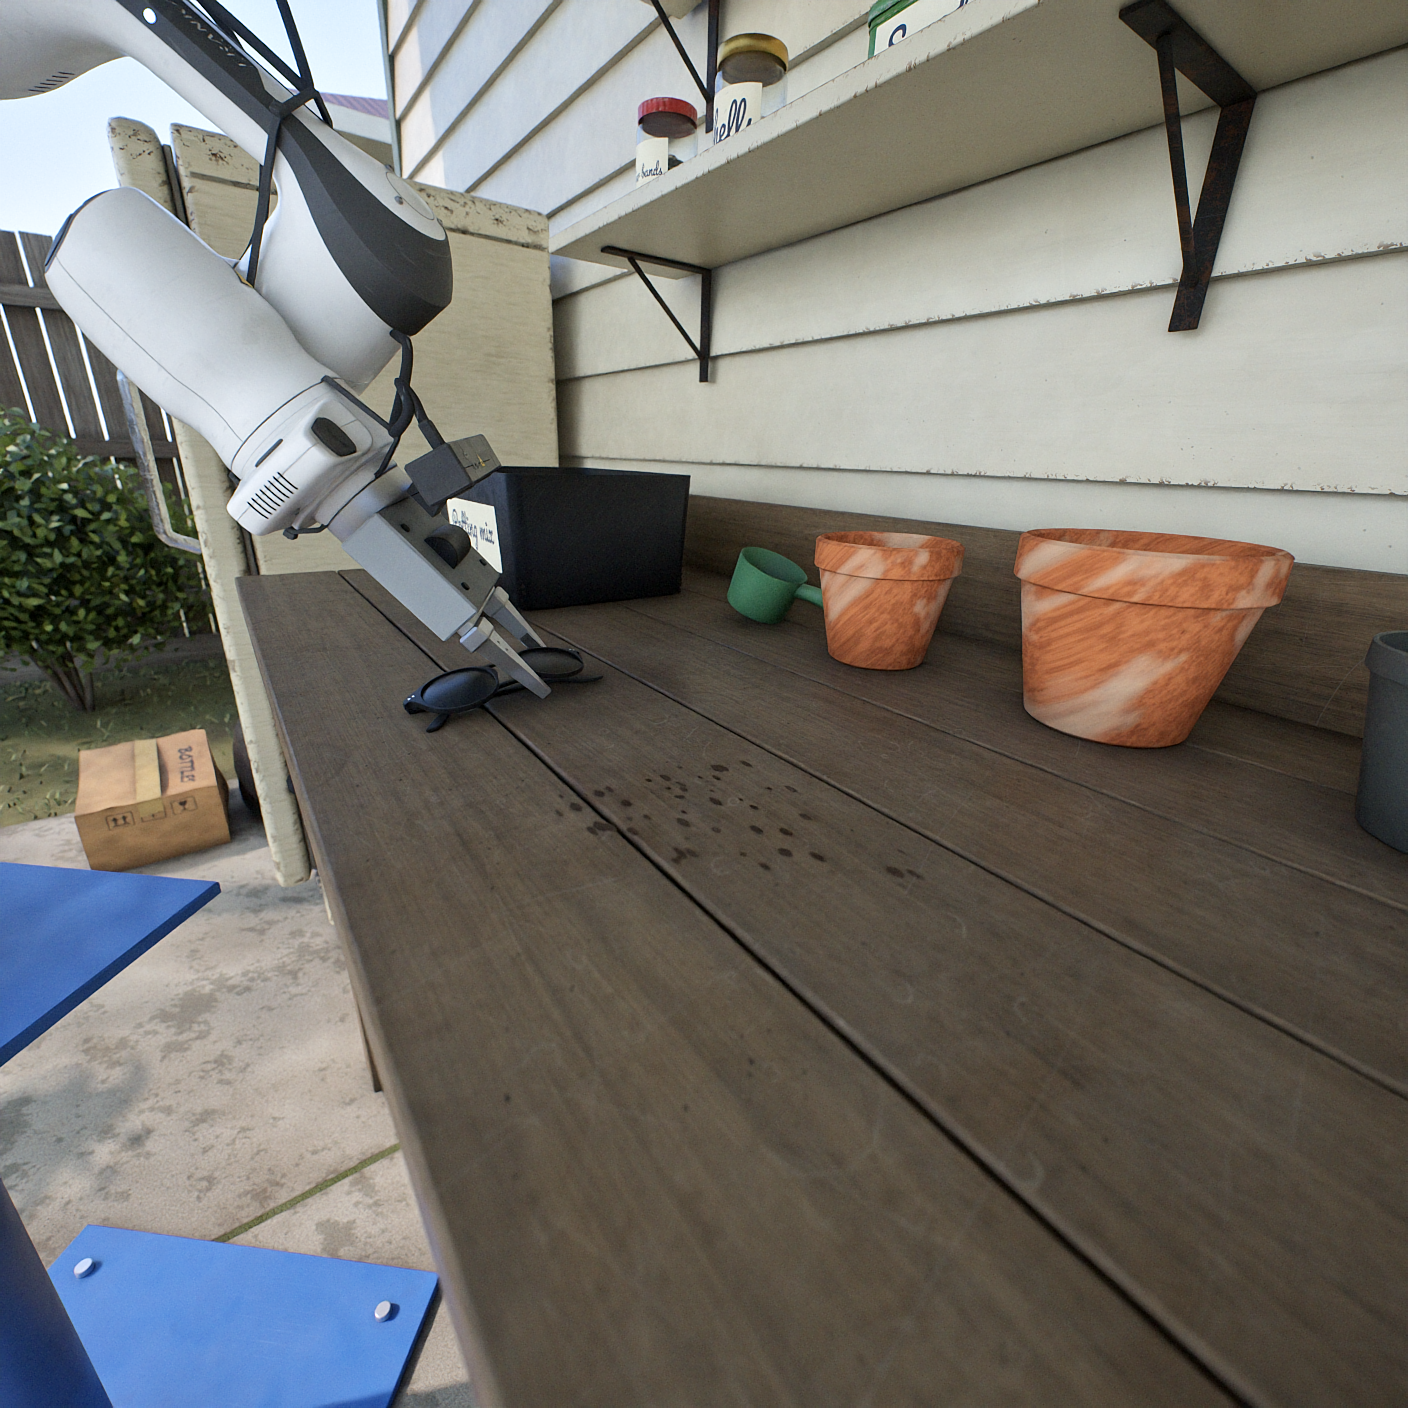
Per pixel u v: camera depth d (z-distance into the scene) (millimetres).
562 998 219
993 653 631
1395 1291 147
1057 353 605
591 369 1271
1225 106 471
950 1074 196
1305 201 455
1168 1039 210
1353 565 472
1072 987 230
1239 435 506
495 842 304
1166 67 404
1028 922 262
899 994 225
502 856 294
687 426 1065
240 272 414
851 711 475
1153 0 368
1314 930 263
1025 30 402
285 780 1208
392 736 411
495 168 1474
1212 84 445
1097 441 585
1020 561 445
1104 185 551
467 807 333
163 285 344
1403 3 369
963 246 653
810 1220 157
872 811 341
